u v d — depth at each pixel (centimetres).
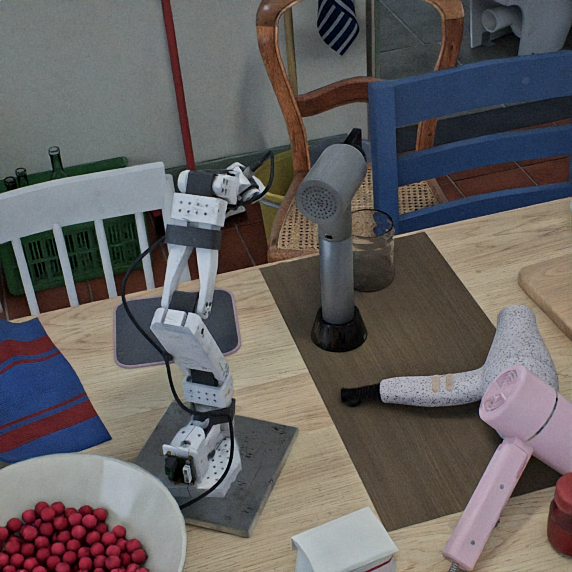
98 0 291.3
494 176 332.5
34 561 119.0
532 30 384.2
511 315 142.6
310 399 143.5
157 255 308.7
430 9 437.6
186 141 303.5
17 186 309.6
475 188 327.6
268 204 281.2
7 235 171.8
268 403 143.4
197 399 129.6
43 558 119.5
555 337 150.8
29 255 290.8
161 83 310.2
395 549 105.7
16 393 147.1
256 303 160.9
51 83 300.7
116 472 124.3
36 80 299.0
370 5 320.4
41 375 149.6
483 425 137.7
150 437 137.7
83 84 303.6
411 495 129.0
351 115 334.6
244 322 157.5
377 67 332.3
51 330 158.5
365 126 338.4
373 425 138.9
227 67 313.4
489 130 355.6
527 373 122.0
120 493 124.0
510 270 163.9
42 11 288.6
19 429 141.7
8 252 288.2
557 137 188.7
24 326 158.8
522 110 365.2
